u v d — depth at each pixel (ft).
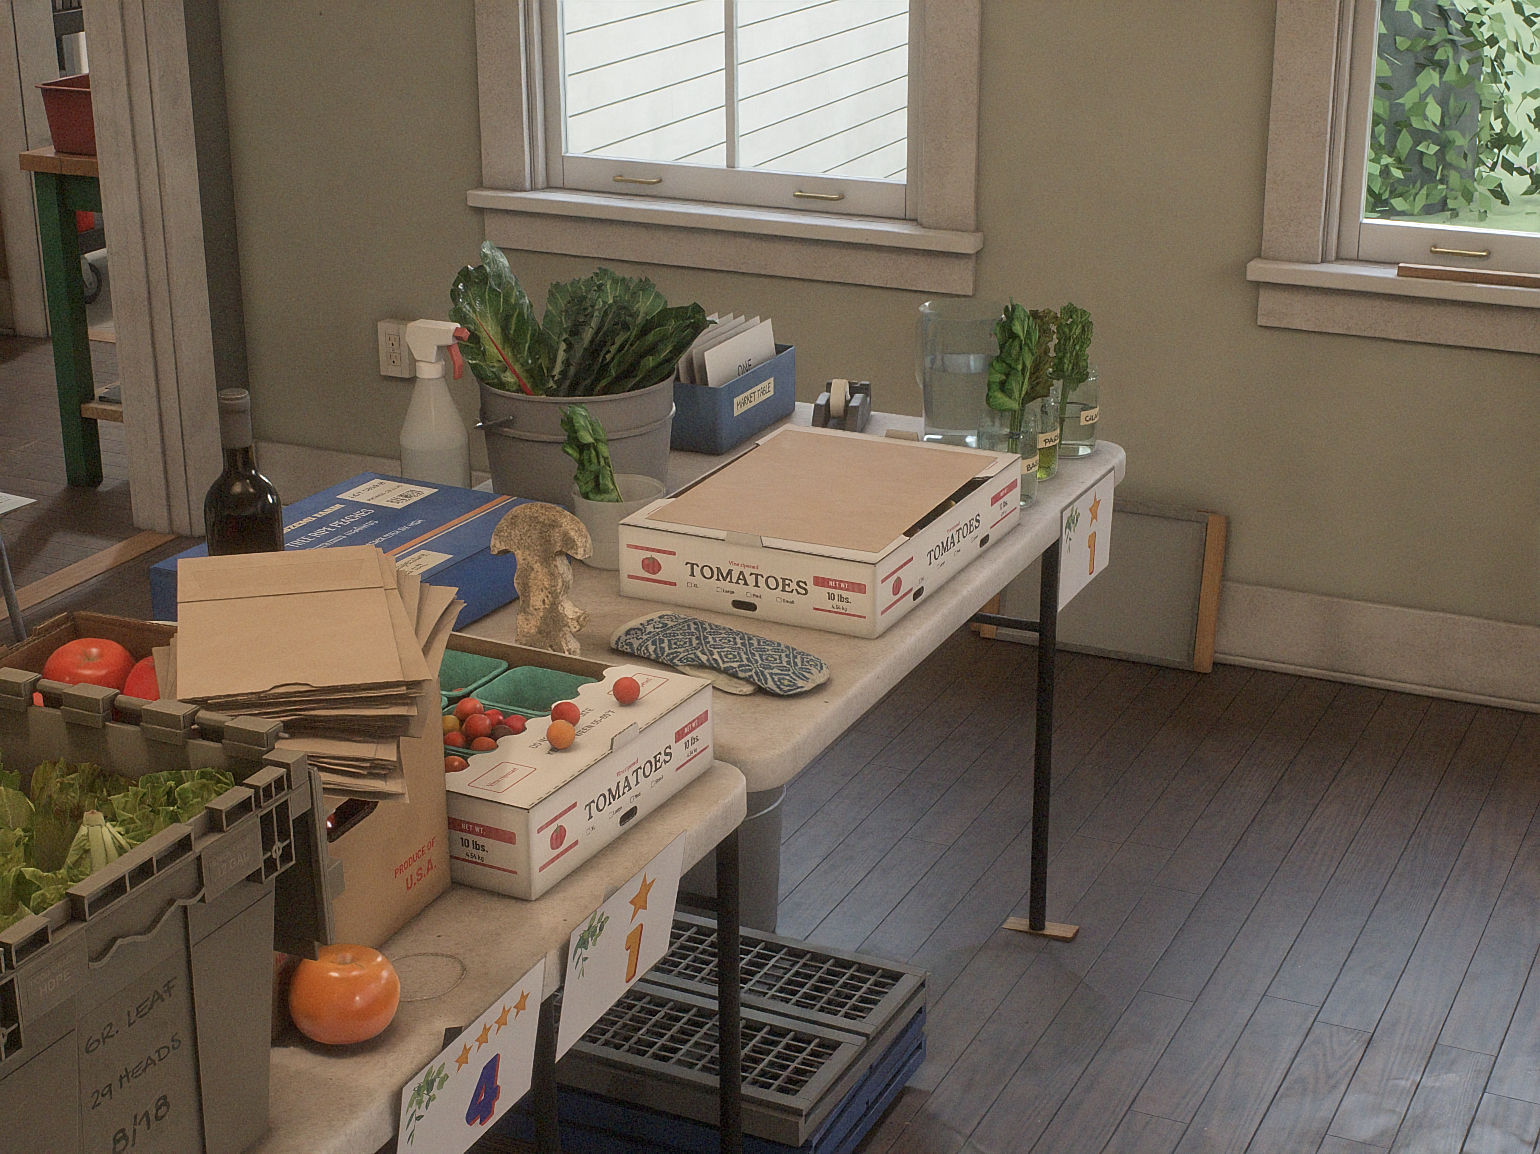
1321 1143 10.447
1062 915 12.373
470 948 7.062
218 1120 5.937
